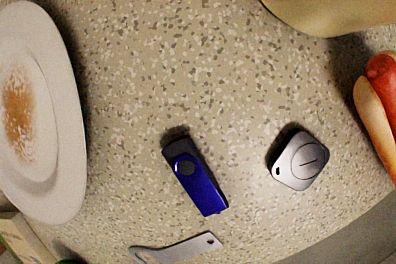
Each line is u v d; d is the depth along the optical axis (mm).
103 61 96
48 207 118
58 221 118
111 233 138
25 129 111
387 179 99
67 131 93
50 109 104
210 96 97
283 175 98
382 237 1000
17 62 96
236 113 98
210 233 123
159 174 114
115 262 154
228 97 96
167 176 114
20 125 111
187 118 102
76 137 92
